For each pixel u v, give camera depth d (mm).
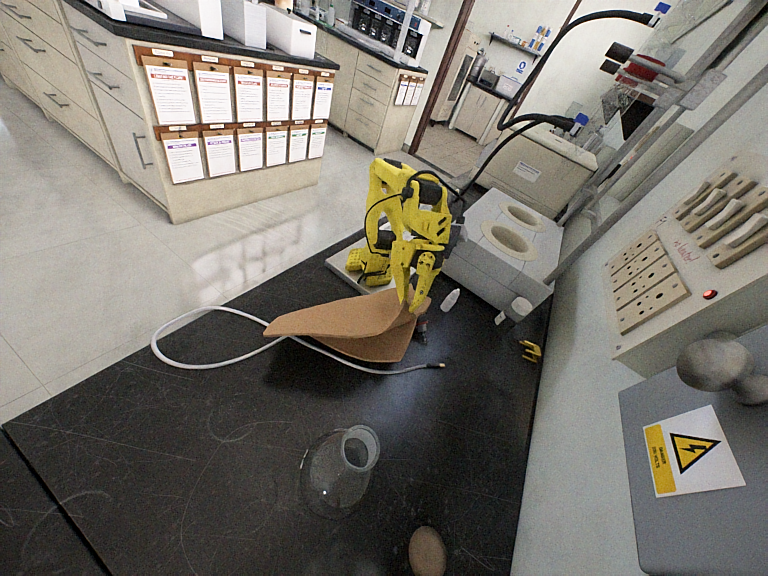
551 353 585
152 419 313
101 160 1688
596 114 2550
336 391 402
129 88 1126
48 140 1660
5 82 1912
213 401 344
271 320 447
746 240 240
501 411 470
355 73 2866
